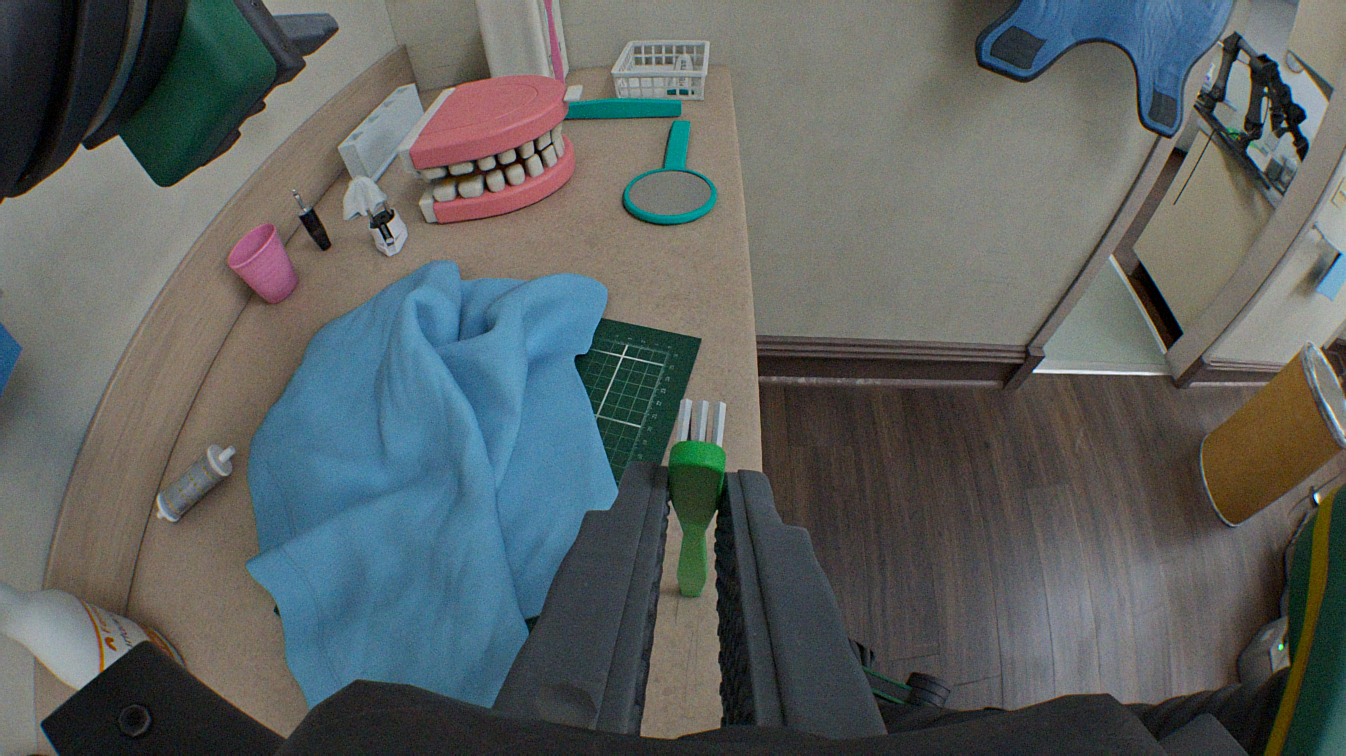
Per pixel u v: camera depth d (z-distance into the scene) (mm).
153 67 53
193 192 316
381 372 297
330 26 157
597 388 328
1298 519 777
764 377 1362
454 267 375
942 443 1234
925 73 648
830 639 58
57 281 159
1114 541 988
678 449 99
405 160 390
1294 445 594
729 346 350
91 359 206
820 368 1319
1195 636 726
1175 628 770
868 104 715
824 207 907
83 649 92
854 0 568
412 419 287
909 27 587
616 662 52
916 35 596
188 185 306
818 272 1053
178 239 306
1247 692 104
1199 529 932
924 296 1085
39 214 125
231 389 338
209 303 348
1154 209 2061
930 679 659
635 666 52
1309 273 656
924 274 1027
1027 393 1313
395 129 557
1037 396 1304
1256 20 1179
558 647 53
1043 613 914
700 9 609
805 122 760
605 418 314
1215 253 1073
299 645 209
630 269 400
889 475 1190
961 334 1189
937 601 981
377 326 363
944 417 1282
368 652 211
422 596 226
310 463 276
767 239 987
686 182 461
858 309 1143
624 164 499
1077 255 907
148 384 268
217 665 194
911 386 1340
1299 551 104
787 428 1286
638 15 621
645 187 458
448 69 684
